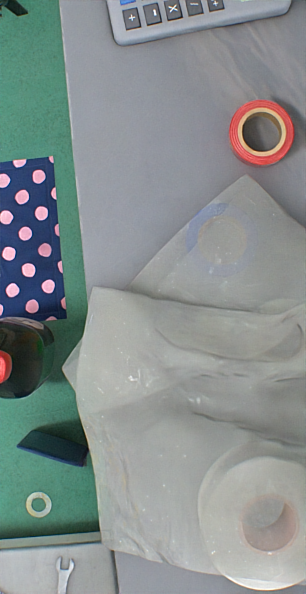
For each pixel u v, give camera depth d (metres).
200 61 0.723
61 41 1.177
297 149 0.721
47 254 1.171
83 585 1.063
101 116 0.723
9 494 1.167
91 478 1.167
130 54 0.724
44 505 1.167
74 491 1.167
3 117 1.176
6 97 1.176
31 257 1.171
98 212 0.722
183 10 0.708
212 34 0.723
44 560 1.064
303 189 0.721
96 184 0.722
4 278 1.171
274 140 0.721
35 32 1.177
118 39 0.712
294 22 0.723
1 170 1.173
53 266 1.170
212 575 0.716
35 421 1.169
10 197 1.172
